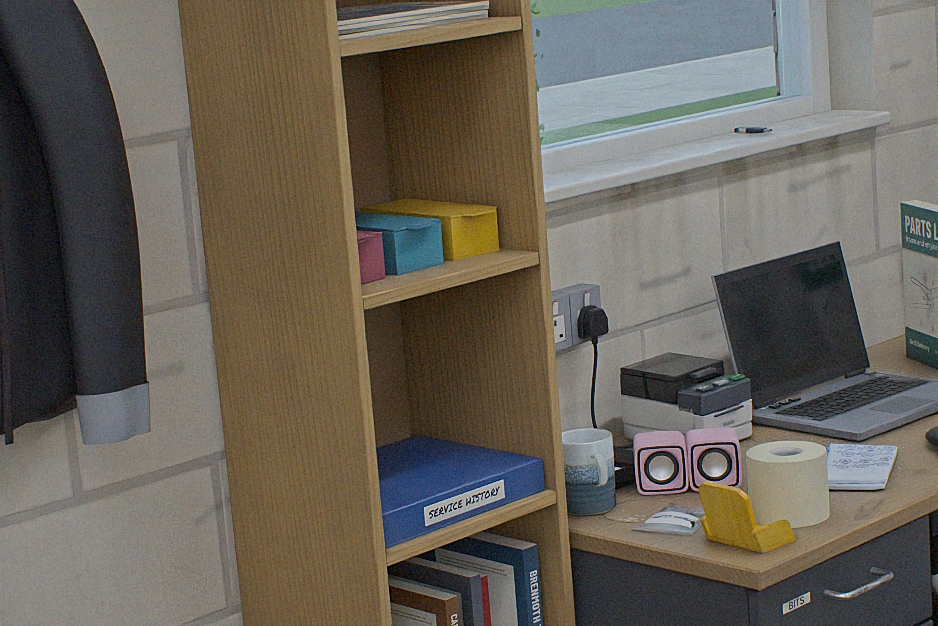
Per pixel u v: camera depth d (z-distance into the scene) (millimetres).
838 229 3935
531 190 2915
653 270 3581
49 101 2545
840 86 4028
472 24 2803
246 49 2750
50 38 2544
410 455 3063
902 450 3306
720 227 3697
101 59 2606
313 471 2822
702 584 2897
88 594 2838
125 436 2646
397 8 2854
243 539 2965
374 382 3134
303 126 2698
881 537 3018
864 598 3002
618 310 3528
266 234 2795
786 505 2966
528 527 3052
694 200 3640
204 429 2950
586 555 3047
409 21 2779
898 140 4042
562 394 3450
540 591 3040
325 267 2722
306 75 2674
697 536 2970
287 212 2755
